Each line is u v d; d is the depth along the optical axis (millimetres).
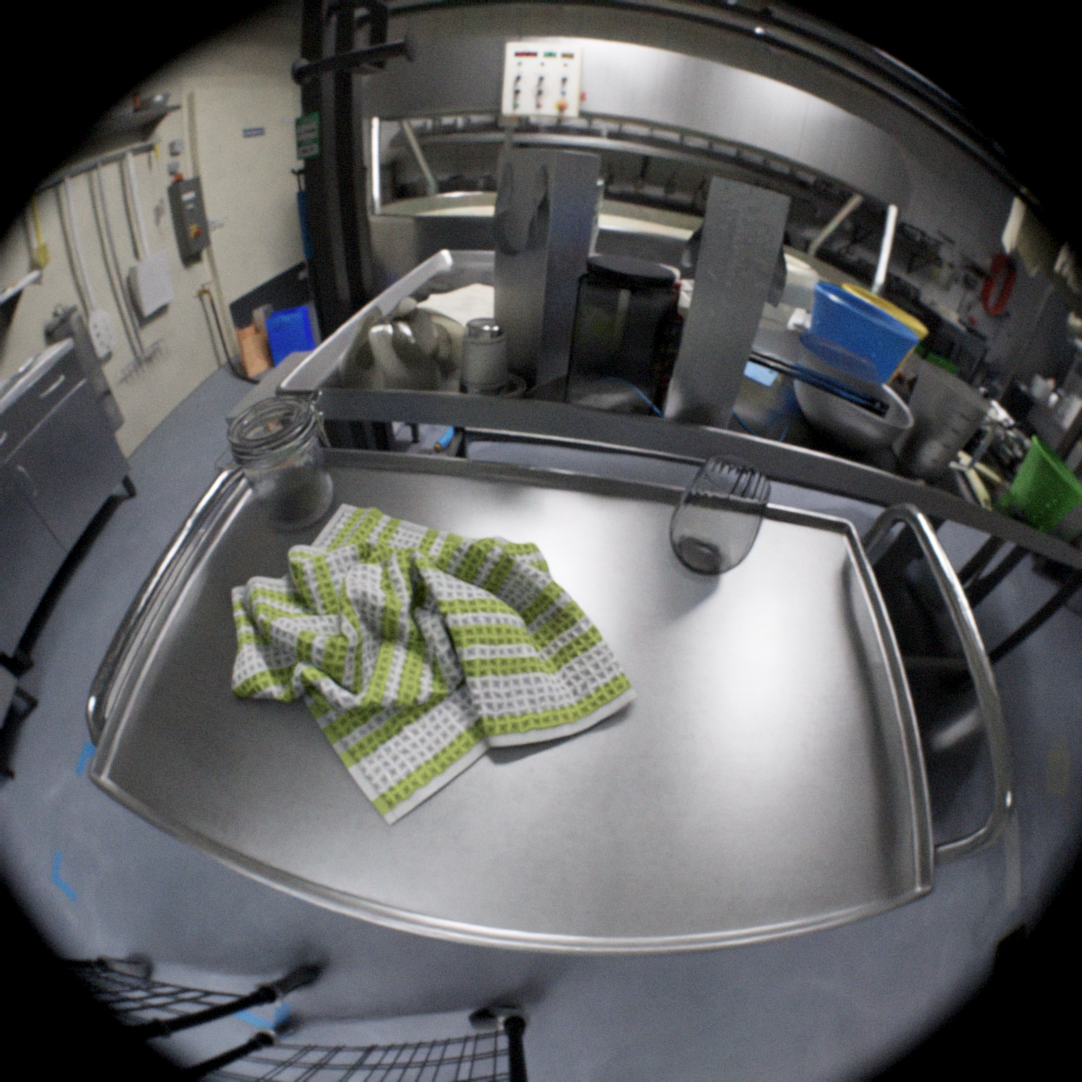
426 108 1449
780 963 704
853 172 1327
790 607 437
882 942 674
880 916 734
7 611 838
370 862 266
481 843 285
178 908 669
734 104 1241
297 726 328
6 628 829
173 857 762
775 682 380
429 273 1038
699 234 412
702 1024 614
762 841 285
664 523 502
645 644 402
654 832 295
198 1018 279
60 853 608
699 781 321
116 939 515
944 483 625
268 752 309
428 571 372
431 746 328
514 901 258
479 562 398
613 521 499
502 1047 588
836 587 458
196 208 1525
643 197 2855
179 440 1897
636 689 373
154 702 316
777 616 428
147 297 1500
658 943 234
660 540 485
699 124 1391
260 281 2461
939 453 563
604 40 1788
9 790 640
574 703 358
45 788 725
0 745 726
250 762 301
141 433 1866
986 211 1771
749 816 300
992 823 184
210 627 376
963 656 1311
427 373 607
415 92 1361
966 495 614
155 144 957
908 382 879
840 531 519
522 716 337
